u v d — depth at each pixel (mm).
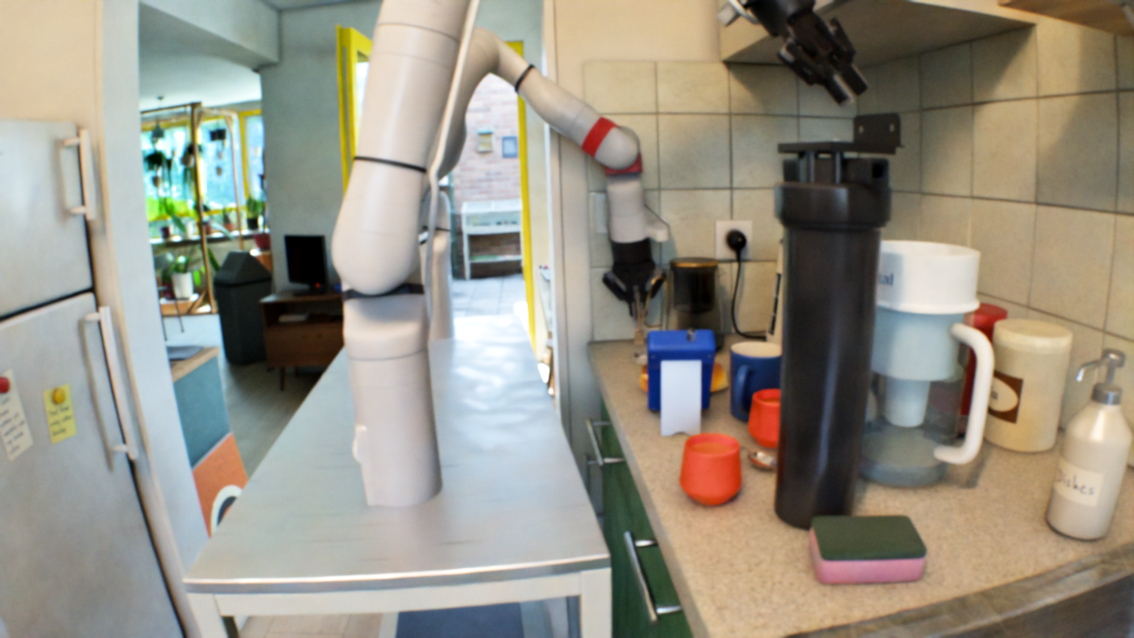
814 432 556
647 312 1308
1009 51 774
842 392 541
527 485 736
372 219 606
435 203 647
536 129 4041
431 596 570
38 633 851
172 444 1382
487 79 7809
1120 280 623
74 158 1087
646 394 993
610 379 1073
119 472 1215
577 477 752
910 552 476
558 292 1289
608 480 1258
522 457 813
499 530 638
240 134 7413
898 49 990
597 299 1293
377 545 608
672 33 1196
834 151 494
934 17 753
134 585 1203
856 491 648
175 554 1347
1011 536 522
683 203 1266
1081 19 528
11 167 890
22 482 891
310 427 923
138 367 1260
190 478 1453
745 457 754
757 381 839
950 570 489
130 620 1158
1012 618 415
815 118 1248
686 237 1281
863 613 452
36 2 1036
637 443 812
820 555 497
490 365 1222
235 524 637
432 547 606
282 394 3823
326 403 1028
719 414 896
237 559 570
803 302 540
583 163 1239
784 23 712
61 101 1097
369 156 598
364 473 681
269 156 3913
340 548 600
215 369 1854
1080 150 669
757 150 1254
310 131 3906
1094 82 624
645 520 845
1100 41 599
